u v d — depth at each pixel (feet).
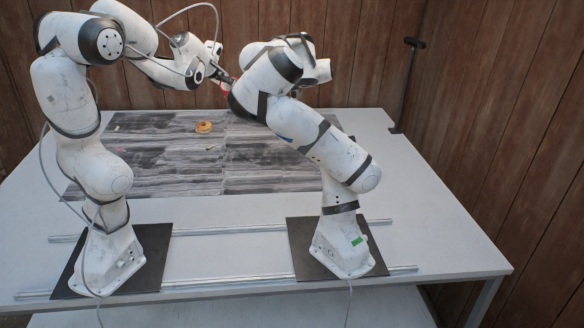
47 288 3.474
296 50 4.075
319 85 7.325
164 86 4.016
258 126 6.617
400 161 5.822
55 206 4.565
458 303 6.001
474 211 5.516
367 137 6.460
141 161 5.486
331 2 6.502
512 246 4.768
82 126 2.848
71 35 2.611
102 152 3.119
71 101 2.719
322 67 4.232
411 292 6.126
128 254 3.618
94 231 3.417
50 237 4.028
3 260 3.819
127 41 3.063
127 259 3.623
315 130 2.990
